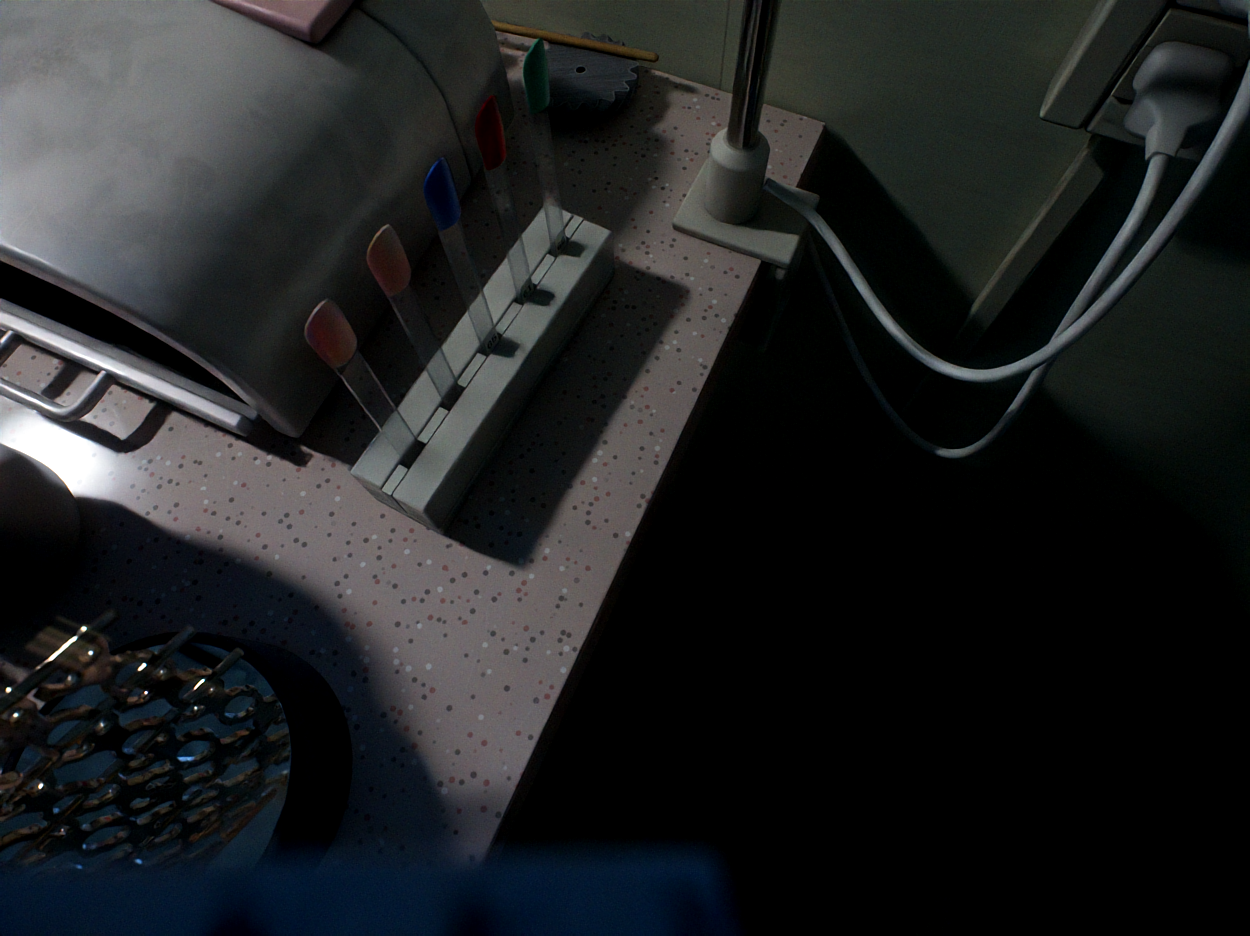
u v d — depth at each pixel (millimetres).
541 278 313
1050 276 411
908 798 933
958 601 873
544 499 306
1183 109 257
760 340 406
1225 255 358
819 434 672
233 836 228
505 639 285
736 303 342
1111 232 372
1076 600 741
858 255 459
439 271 351
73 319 325
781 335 565
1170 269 376
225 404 309
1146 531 585
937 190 393
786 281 361
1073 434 520
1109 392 469
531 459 313
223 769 235
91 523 305
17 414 325
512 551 298
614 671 998
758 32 268
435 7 308
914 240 430
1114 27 273
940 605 909
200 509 307
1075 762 946
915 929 783
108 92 268
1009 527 671
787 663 998
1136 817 922
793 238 348
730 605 1029
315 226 279
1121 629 755
